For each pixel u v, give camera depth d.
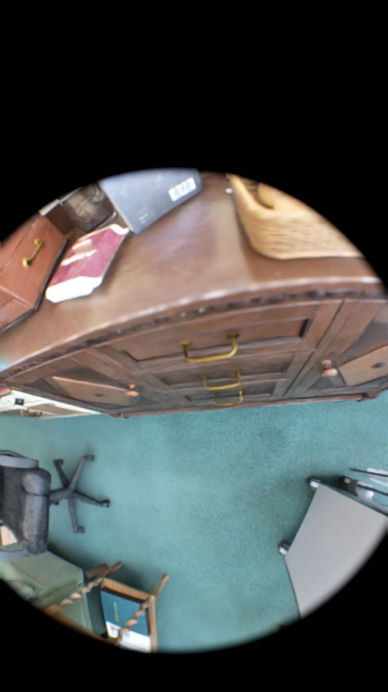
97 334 0.286
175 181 0.234
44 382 0.570
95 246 0.279
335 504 0.558
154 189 0.234
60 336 0.304
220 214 0.236
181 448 1.139
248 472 0.982
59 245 0.389
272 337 0.349
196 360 0.364
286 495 0.889
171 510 1.087
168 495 1.112
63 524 1.366
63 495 1.194
